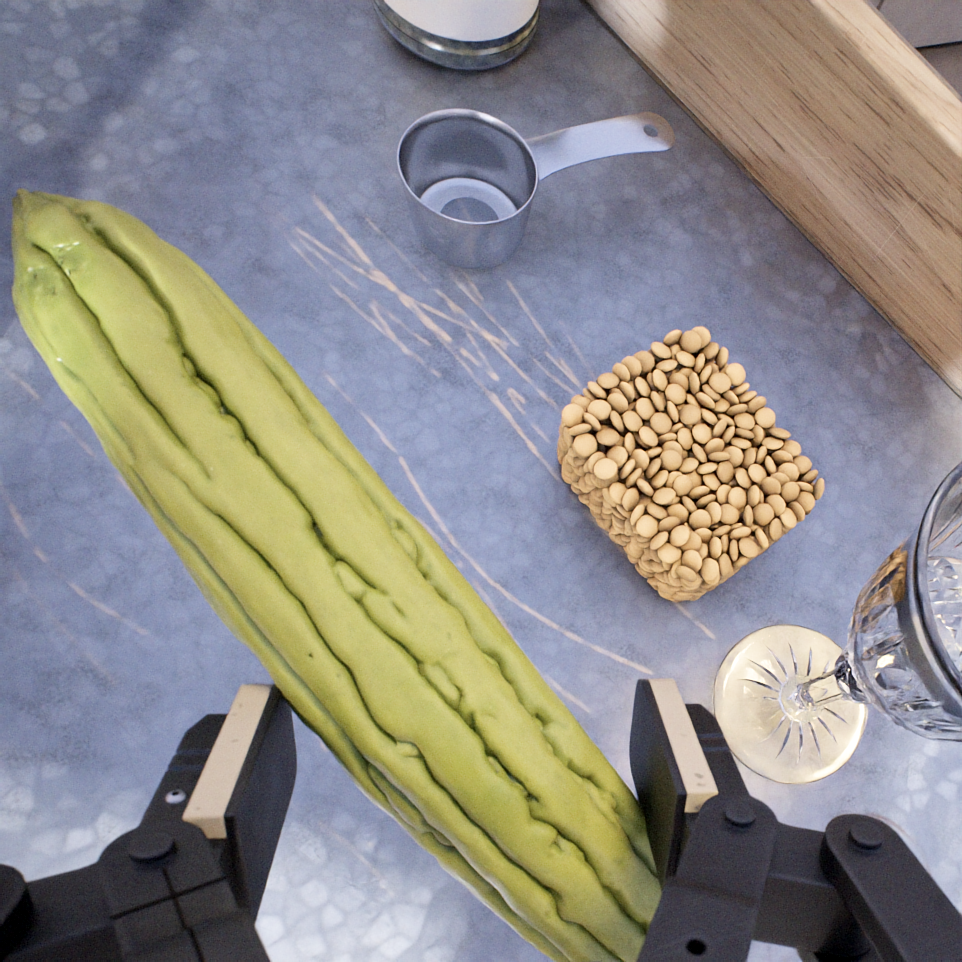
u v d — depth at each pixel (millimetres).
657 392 324
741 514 322
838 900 123
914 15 1587
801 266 405
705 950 98
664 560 308
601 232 382
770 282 398
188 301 135
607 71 404
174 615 300
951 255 360
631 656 338
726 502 321
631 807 153
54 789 279
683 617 347
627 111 401
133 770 286
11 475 298
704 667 344
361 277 348
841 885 120
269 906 286
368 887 295
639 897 149
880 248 384
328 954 287
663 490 312
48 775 279
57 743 282
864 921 115
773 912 126
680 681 340
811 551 369
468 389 348
